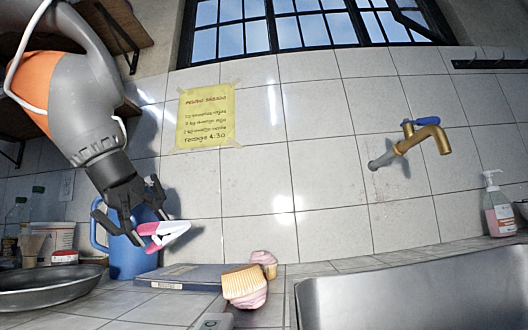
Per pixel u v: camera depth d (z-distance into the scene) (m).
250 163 0.599
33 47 0.636
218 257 0.545
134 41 0.717
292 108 0.628
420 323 0.331
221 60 0.835
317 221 0.544
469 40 0.650
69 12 0.240
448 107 0.582
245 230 0.556
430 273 0.351
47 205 0.636
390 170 0.556
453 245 0.441
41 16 0.221
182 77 0.699
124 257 0.412
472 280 0.337
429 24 0.802
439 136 0.284
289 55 0.678
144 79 0.718
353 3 0.793
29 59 0.229
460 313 0.325
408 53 0.642
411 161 0.555
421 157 0.555
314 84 0.641
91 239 0.440
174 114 0.664
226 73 0.683
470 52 0.623
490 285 0.330
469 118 0.567
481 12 0.668
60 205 0.630
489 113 0.564
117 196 0.324
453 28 0.710
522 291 0.314
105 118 0.301
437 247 0.454
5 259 0.368
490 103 0.571
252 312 0.248
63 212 0.623
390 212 0.529
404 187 0.541
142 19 0.816
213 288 0.335
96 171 0.296
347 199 0.549
